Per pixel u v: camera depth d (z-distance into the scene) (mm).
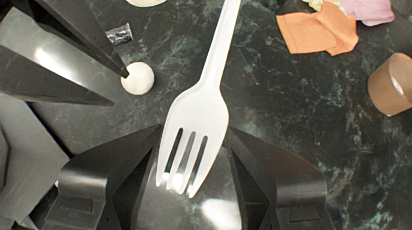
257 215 93
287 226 58
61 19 103
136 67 442
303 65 433
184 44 492
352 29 423
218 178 388
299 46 445
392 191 310
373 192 321
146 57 494
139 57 497
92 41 110
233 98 433
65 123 470
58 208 69
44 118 483
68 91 105
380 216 301
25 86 92
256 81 438
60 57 536
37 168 406
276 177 67
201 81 142
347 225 313
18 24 619
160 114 445
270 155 85
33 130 436
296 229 57
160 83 467
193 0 534
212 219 365
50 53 547
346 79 407
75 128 462
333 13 440
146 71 440
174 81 464
